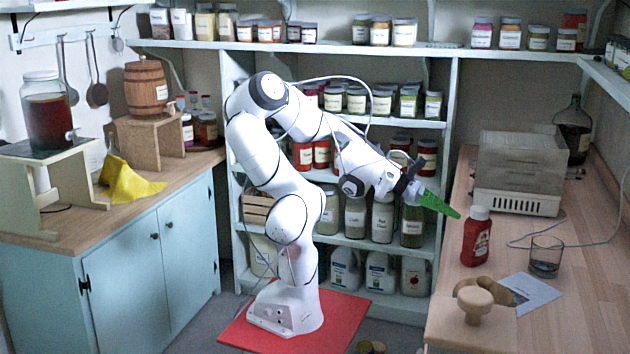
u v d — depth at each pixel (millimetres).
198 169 2393
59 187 1992
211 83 2823
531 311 1211
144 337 2138
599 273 1364
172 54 2724
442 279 1345
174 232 2274
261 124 1311
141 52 2621
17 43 1878
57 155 1681
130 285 2010
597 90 2228
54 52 2080
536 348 1086
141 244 2051
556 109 2309
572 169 2135
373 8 2416
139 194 2083
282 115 1395
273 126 2790
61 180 1976
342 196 2799
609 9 2108
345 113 2338
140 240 2041
